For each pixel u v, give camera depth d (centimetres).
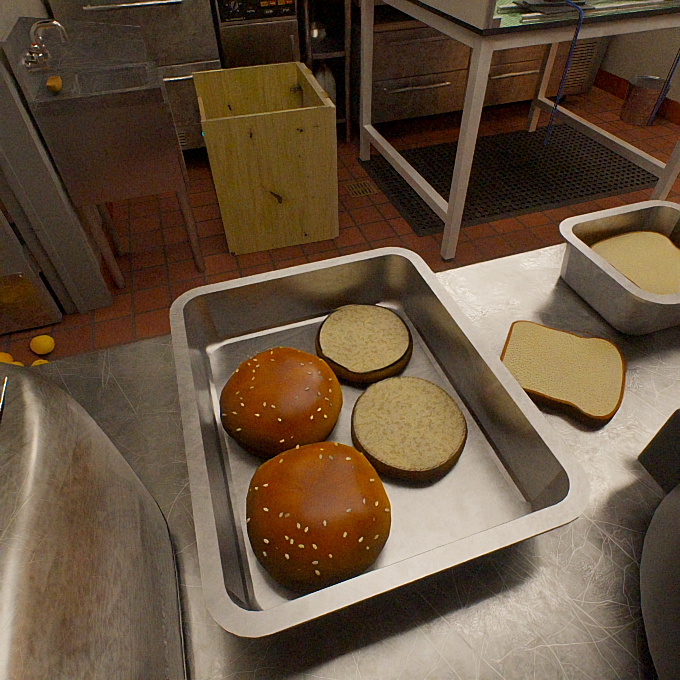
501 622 32.7
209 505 32.1
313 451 36.7
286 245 222.7
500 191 254.7
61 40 164.2
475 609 33.2
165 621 28.7
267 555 32.4
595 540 36.4
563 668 30.8
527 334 50.1
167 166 174.0
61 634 17.7
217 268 212.4
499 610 33.2
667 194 228.9
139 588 25.8
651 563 31.4
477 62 155.1
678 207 57.3
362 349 48.1
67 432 23.5
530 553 35.8
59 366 50.0
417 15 182.9
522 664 31.0
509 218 236.6
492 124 317.8
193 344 46.2
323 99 189.6
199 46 238.0
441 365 48.4
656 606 29.5
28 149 148.9
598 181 259.3
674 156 216.6
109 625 21.1
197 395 39.5
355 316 51.5
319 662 31.2
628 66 335.0
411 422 41.8
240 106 230.3
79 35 164.8
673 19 166.7
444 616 33.0
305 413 39.6
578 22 149.3
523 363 47.3
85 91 173.1
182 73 243.6
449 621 32.8
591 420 42.9
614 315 51.2
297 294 51.3
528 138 299.4
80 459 23.6
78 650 18.3
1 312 176.4
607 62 350.1
